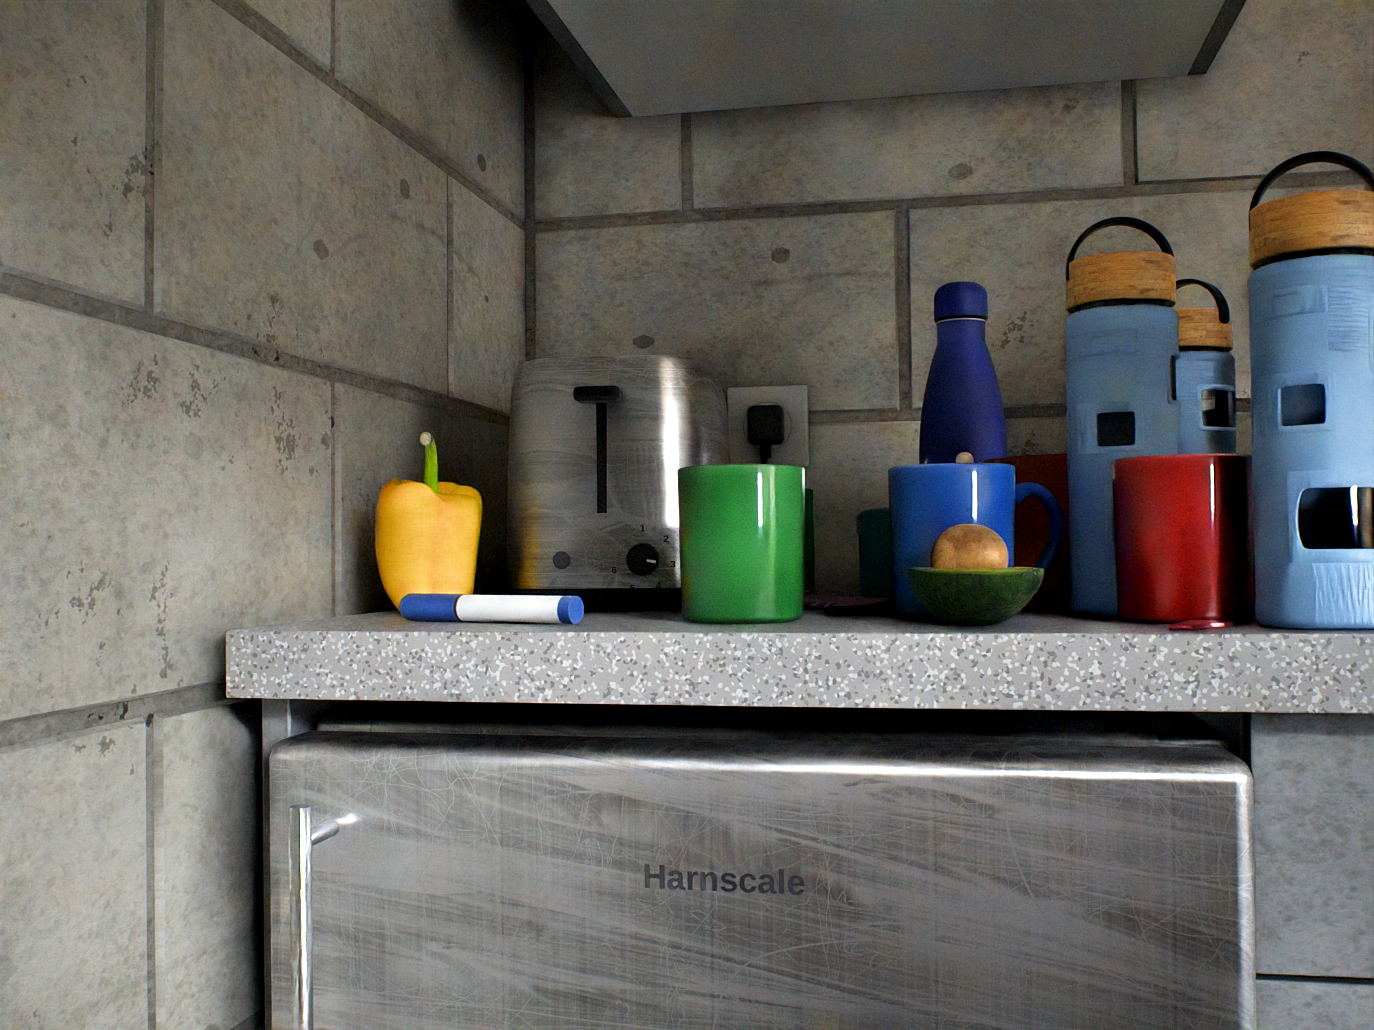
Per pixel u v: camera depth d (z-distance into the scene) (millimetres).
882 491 1314
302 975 700
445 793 731
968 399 1022
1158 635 656
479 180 1253
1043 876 665
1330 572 661
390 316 1045
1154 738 716
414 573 901
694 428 953
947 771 676
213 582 785
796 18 1119
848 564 1319
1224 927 646
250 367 831
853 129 1328
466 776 729
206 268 784
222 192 802
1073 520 830
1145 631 672
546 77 1396
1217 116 1256
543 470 950
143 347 719
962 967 672
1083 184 1281
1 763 604
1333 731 675
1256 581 702
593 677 715
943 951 674
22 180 625
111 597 688
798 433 1323
